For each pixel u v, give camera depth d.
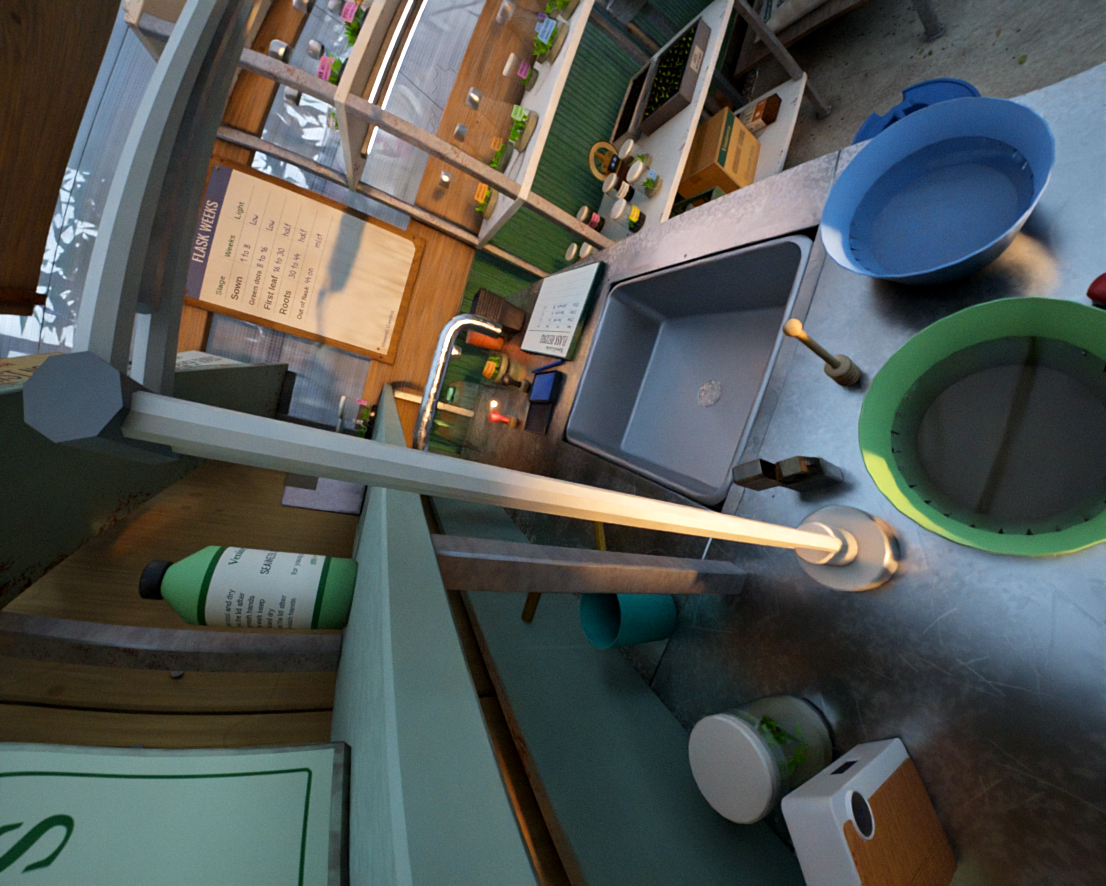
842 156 0.311
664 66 1.030
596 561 0.239
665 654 0.385
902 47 0.916
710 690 0.330
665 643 0.388
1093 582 0.142
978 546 0.161
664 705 0.367
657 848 0.220
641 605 0.357
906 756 0.194
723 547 0.354
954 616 0.196
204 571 0.230
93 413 0.054
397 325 1.158
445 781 0.067
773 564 0.307
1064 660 0.146
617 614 0.416
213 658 0.251
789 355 0.331
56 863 0.060
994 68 0.692
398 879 0.050
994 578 0.183
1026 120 0.153
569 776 0.259
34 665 0.222
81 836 0.066
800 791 0.165
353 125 0.722
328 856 0.090
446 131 1.069
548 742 0.284
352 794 0.105
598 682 0.374
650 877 0.200
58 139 0.579
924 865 0.143
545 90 0.832
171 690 0.265
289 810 0.097
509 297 1.234
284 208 0.939
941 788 0.176
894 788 0.168
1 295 0.565
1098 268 0.152
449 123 1.065
